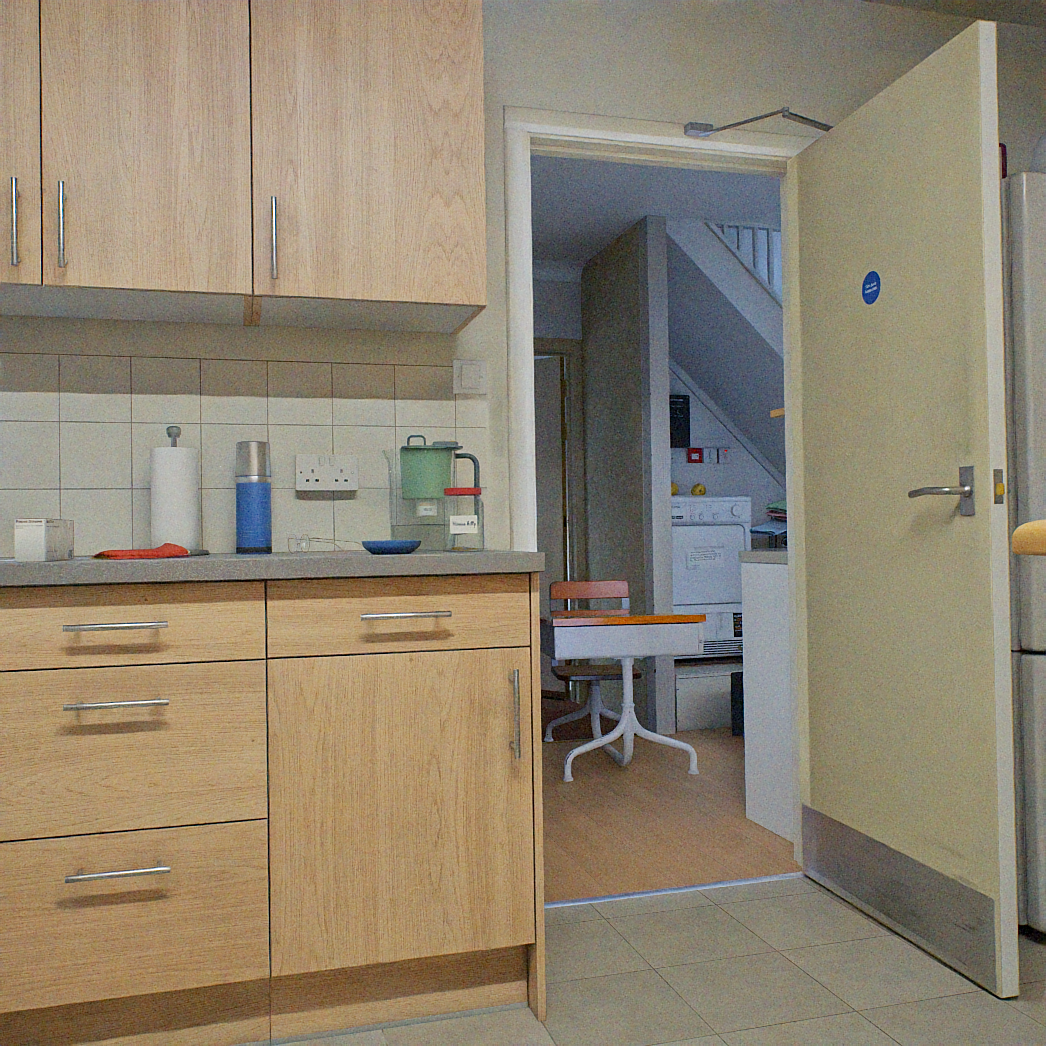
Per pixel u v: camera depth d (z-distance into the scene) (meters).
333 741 1.857
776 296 4.913
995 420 2.023
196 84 2.065
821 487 2.635
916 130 2.229
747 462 5.934
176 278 2.047
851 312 2.489
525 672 1.960
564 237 5.107
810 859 2.710
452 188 2.207
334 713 1.859
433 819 1.905
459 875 1.916
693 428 5.844
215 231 2.069
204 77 2.070
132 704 1.724
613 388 5.198
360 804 1.868
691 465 5.836
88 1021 1.795
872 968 2.166
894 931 2.364
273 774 1.827
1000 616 2.016
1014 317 2.293
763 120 2.780
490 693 1.940
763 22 2.787
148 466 2.323
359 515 2.451
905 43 2.911
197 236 2.060
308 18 2.130
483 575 1.941
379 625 1.885
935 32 2.940
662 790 3.696
